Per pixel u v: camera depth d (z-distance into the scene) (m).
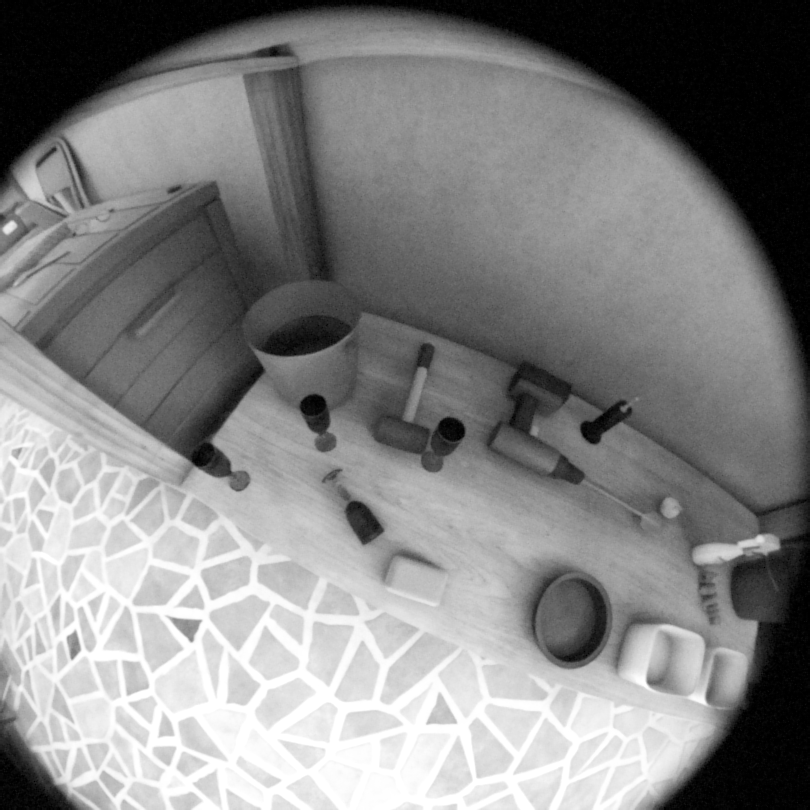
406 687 0.528
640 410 0.527
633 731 0.408
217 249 0.510
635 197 0.225
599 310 0.415
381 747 0.473
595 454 0.536
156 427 0.590
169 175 0.513
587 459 0.532
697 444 0.473
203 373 0.658
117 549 0.660
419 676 0.536
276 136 0.324
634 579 0.425
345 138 0.349
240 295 0.646
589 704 0.464
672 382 0.418
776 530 0.357
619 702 0.333
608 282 0.362
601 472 0.519
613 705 0.452
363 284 0.664
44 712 0.439
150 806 0.369
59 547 0.658
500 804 0.384
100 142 0.409
